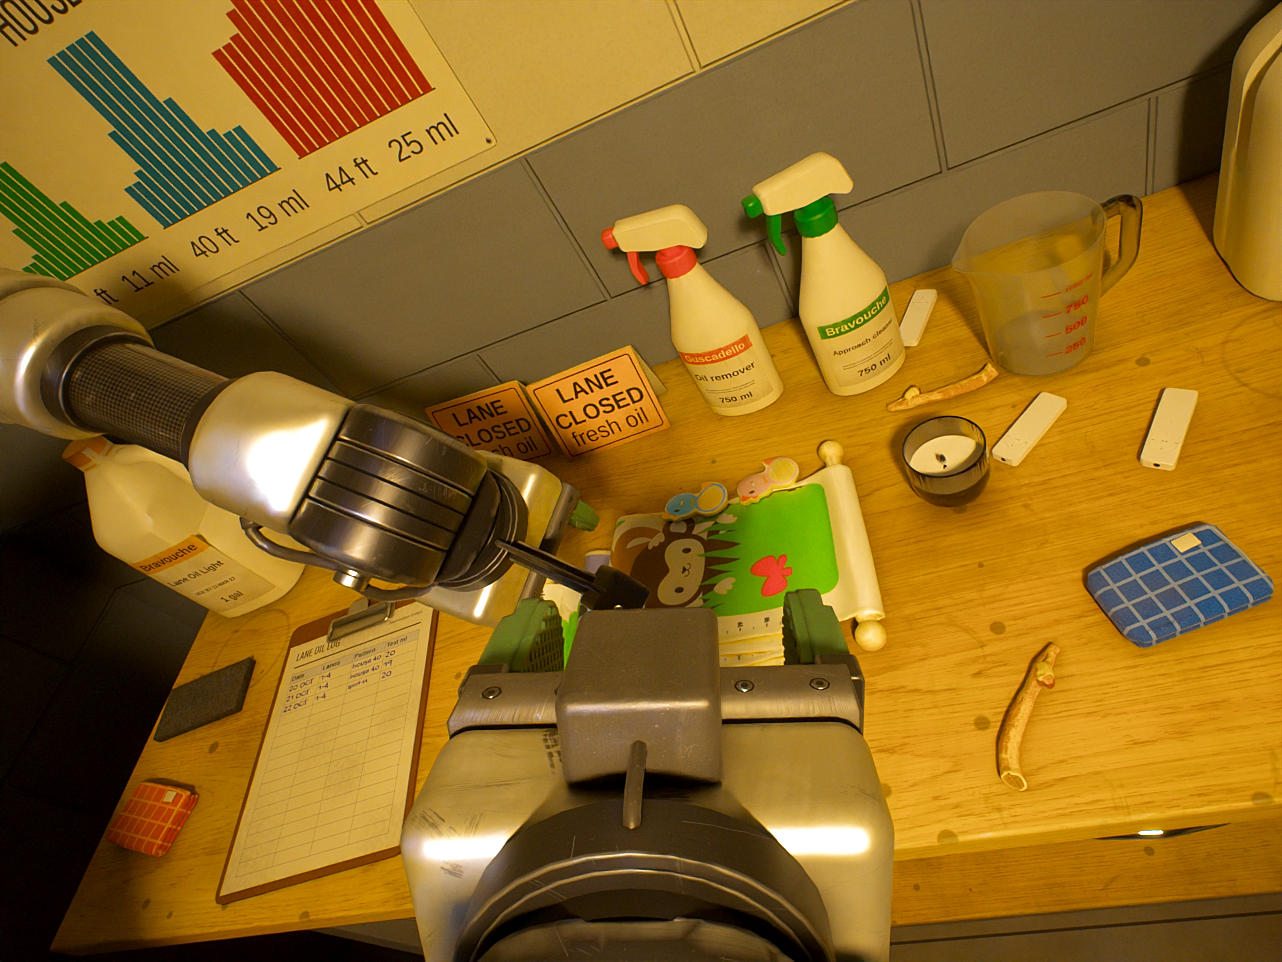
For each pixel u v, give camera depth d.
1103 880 0.978
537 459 0.959
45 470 1.137
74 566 1.334
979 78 0.720
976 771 0.528
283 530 0.340
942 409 0.743
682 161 0.779
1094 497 0.619
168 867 0.788
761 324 0.942
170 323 0.930
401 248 0.854
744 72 0.713
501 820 0.140
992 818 0.506
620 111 0.740
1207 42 0.697
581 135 0.757
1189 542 0.549
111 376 0.349
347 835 0.714
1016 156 0.779
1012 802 0.507
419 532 0.328
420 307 0.916
